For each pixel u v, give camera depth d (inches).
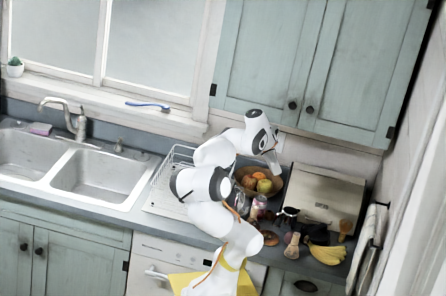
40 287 135.76
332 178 132.70
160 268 127.16
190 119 139.61
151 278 128.60
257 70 119.30
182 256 124.65
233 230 105.45
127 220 122.85
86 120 141.02
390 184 113.93
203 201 98.53
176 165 140.83
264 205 126.71
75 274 132.89
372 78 115.70
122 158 140.48
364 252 109.94
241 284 117.97
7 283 137.55
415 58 112.46
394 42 112.37
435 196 90.45
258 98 121.49
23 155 144.84
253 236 104.37
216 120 139.05
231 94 122.23
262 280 123.29
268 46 117.04
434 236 90.98
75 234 128.31
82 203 125.03
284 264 119.88
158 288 129.28
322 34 113.92
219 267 108.92
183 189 97.32
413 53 112.18
